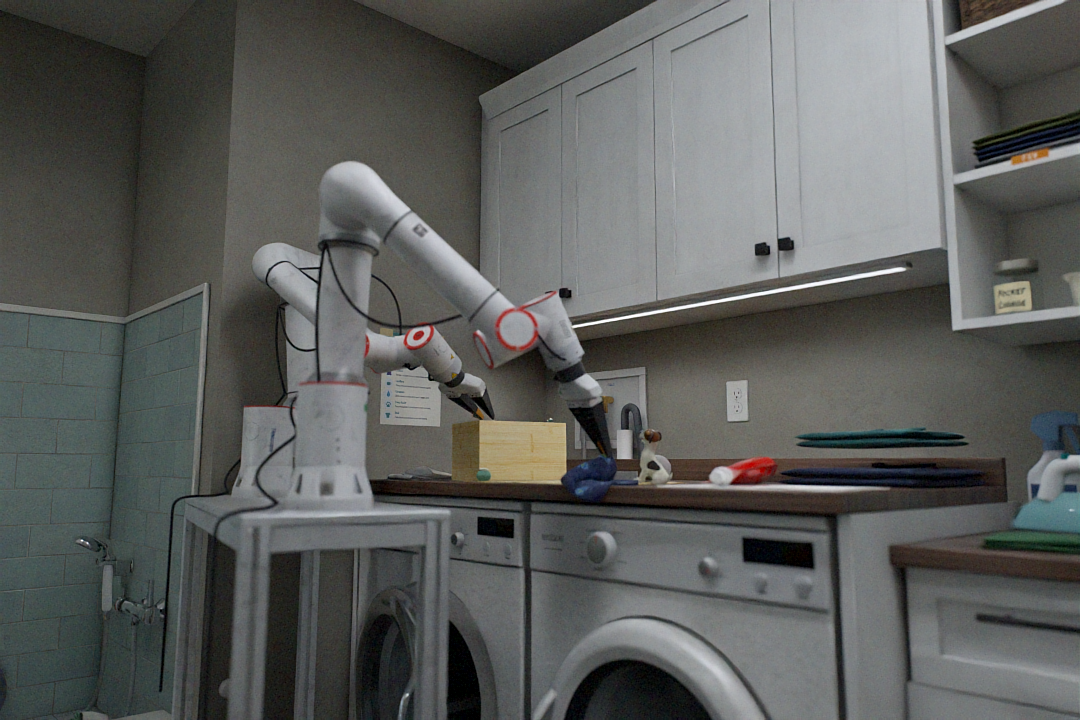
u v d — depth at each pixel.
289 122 2.286
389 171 2.498
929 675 1.265
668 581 1.462
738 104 1.967
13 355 2.463
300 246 2.272
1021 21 1.542
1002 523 1.649
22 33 2.573
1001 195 1.656
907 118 1.648
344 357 1.515
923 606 1.280
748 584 1.342
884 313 1.983
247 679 1.159
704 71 2.053
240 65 2.205
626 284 2.183
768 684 1.306
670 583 1.459
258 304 2.173
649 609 1.496
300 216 2.281
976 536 1.473
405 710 1.688
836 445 1.636
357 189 1.429
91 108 2.687
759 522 1.342
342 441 1.349
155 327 2.450
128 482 2.504
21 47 2.567
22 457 2.454
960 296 1.561
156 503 2.300
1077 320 1.457
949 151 1.601
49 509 2.488
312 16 2.369
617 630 1.488
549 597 1.691
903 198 1.646
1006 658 1.197
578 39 2.689
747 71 1.957
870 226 1.692
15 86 2.545
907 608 1.328
